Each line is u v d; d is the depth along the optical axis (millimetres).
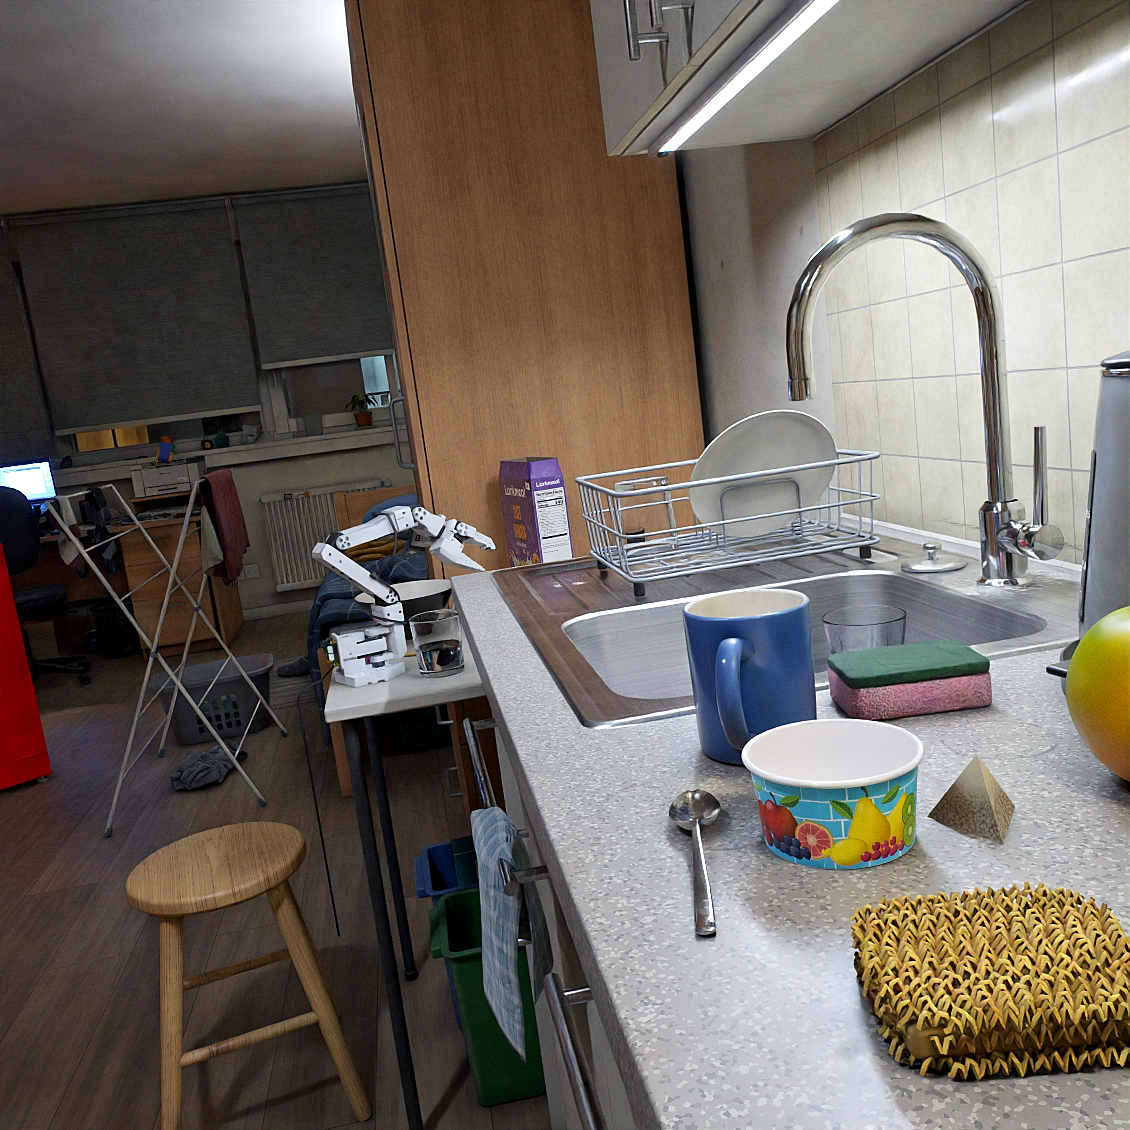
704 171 1970
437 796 3097
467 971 1658
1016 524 955
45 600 5045
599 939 460
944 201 1168
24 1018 2170
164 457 5855
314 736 3842
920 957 381
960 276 1159
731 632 618
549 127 2008
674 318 2102
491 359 2052
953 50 1107
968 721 664
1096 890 449
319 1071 1864
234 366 6101
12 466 5618
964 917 398
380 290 6182
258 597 6350
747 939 445
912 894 464
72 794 3545
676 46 1073
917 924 404
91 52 3579
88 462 6215
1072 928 382
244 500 6255
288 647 5434
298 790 3299
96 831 3173
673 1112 347
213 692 3899
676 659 1126
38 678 5467
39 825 3289
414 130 1966
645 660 1120
